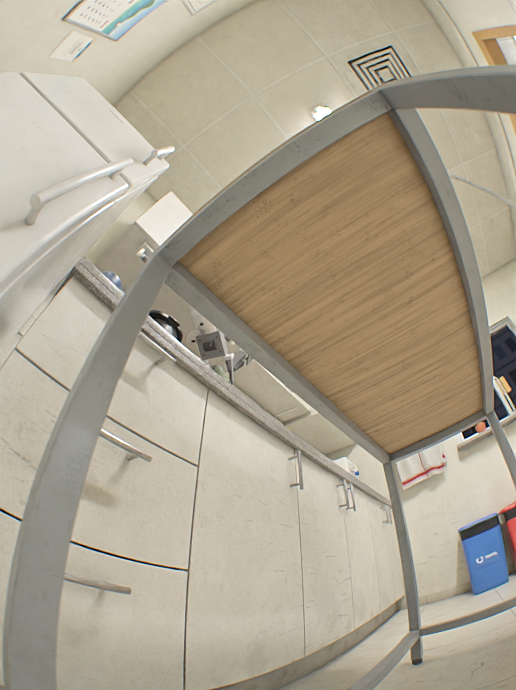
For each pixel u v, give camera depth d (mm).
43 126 365
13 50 304
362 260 418
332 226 383
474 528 1067
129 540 337
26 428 296
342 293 459
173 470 492
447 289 446
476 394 673
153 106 1481
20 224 285
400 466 1845
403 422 741
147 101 1448
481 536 1005
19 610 63
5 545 180
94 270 518
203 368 697
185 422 586
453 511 1409
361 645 617
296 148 286
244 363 1156
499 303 2093
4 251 253
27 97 327
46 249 385
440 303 467
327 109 1469
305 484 881
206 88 1424
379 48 1129
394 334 518
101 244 1294
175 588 338
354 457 2218
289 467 851
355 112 249
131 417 474
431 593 1084
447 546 1264
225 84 1411
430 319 492
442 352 553
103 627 202
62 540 120
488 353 516
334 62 1265
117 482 382
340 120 258
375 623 851
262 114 1575
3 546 177
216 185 1939
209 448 607
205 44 1175
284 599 501
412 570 559
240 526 548
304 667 427
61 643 137
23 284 378
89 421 189
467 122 1401
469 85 102
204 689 203
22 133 310
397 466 1854
